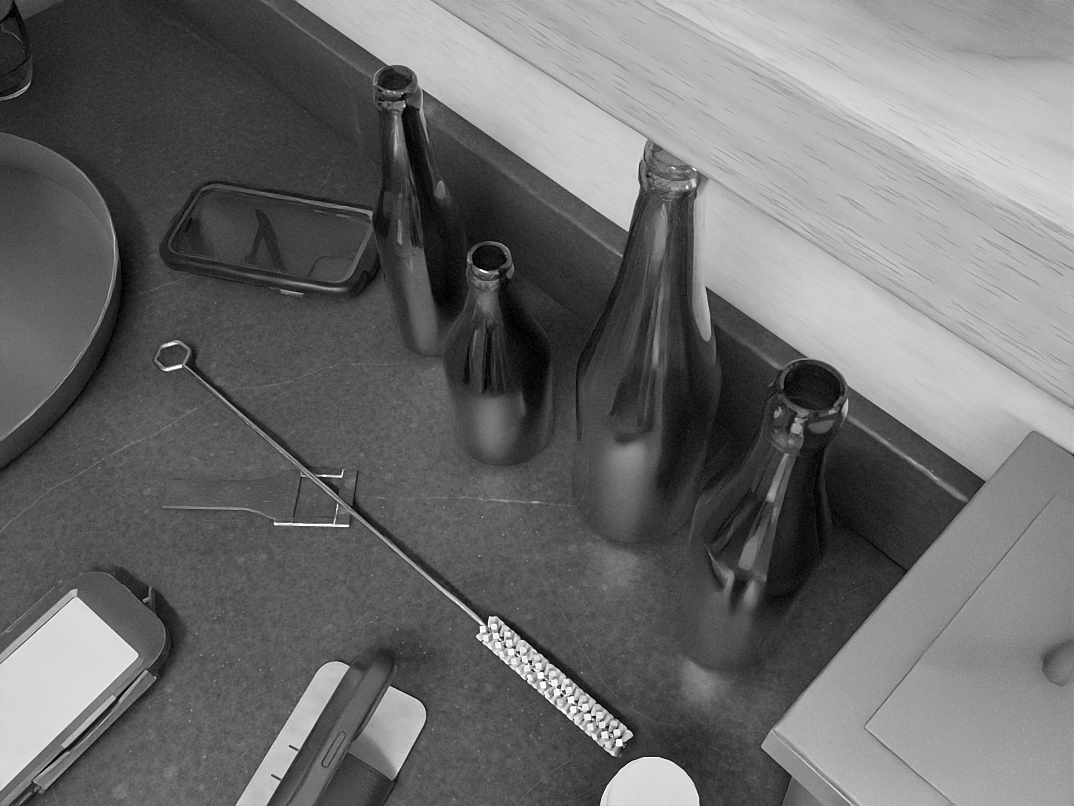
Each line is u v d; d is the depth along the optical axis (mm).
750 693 588
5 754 560
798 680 591
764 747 393
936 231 146
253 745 577
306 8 808
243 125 878
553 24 182
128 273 783
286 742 575
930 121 142
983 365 502
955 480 551
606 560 637
